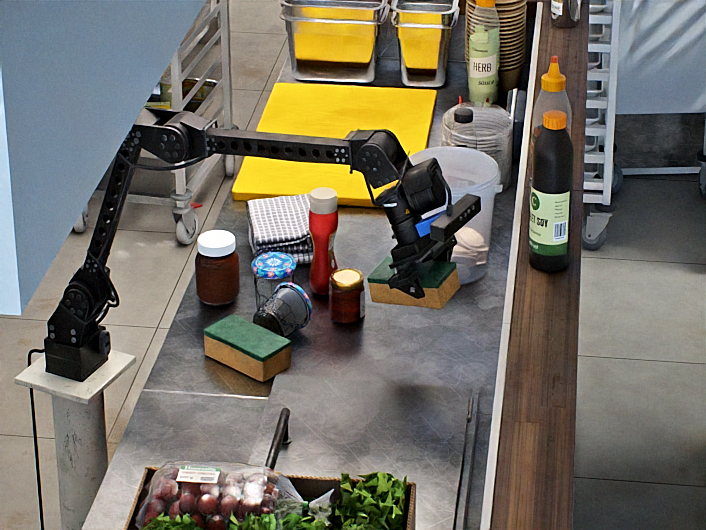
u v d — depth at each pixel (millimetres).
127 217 6000
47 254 872
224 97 6143
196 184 5852
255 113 6772
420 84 4408
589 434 4837
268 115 4215
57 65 874
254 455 2905
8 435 4841
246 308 3446
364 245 3676
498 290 3506
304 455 2904
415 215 3190
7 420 4906
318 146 3206
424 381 3210
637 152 6232
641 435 4832
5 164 806
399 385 3092
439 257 3255
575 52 4147
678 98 6165
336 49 4402
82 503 3666
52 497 4588
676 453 4755
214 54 7309
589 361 5172
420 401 3046
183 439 3048
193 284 3532
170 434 3061
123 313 5427
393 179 3154
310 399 3053
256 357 3195
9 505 4558
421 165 3160
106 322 5379
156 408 3134
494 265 3598
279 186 3874
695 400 4986
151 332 5326
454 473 2858
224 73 6109
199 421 3097
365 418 3000
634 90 6146
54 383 3552
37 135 846
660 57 6106
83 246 5816
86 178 935
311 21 4364
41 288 5567
